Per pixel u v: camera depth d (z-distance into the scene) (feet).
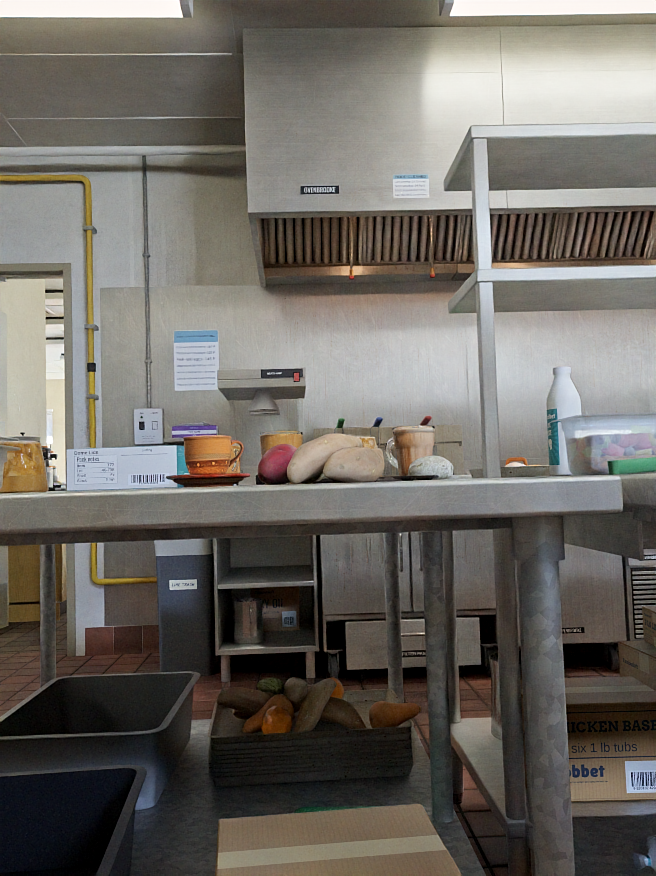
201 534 3.159
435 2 10.588
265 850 3.708
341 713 6.045
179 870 4.517
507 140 5.492
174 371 14.752
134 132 14.144
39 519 2.621
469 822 6.951
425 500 2.676
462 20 11.018
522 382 15.009
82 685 6.965
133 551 14.530
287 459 4.326
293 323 14.901
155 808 5.390
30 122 13.668
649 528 5.822
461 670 11.984
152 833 5.006
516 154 5.734
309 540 14.247
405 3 10.587
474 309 6.240
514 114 11.076
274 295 14.919
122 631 14.434
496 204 10.989
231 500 2.650
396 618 7.373
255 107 10.934
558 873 2.782
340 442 3.963
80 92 12.685
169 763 5.881
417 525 3.195
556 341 15.083
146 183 14.878
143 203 14.842
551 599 2.840
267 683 6.294
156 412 14.517
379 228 14.192
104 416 14.656
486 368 5.362
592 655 13.186
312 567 12.653
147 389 14.631
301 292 14.943
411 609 11.846
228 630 13.224
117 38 11.206
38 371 23.184
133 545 14.536
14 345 21.251
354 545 11.778
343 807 5.282
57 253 14.816
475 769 6.199
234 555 14.177
